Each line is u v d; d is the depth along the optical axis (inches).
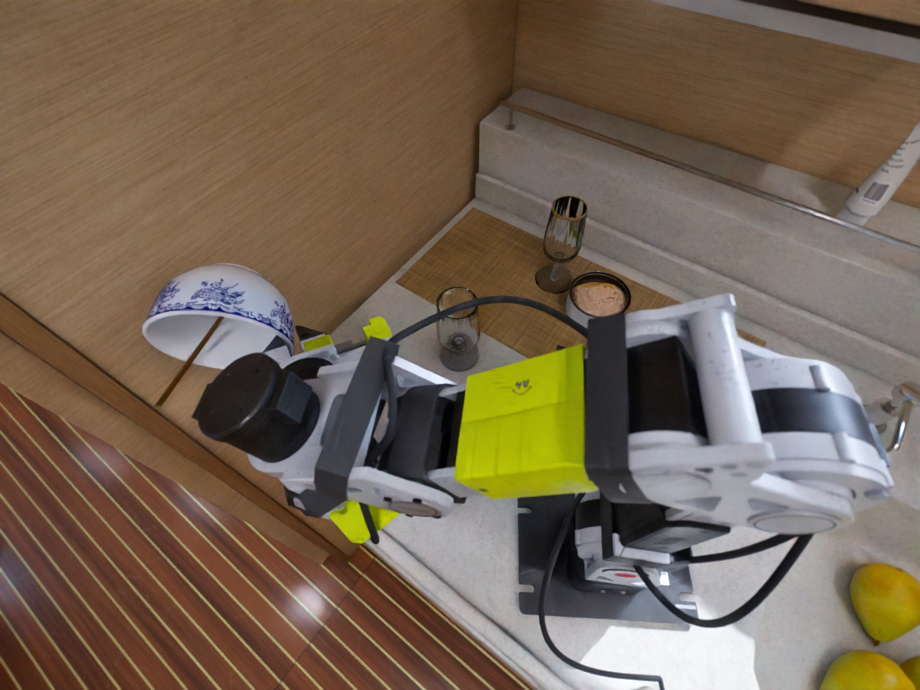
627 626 18.62
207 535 54.19
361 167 23.56
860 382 24.33
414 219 29.82
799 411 8.12
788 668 21.48
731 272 25.78
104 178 14.48
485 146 30.15
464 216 32.27
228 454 26.01
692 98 26.01
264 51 16.64
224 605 50.12
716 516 8.89
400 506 11.13
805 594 23.11
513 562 20.04
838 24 15.31
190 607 50.11
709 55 24.13
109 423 21.11
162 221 16.62
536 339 26.38
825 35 15.68
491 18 26.30
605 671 16.48
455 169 30.92
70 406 19.22
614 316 9.04
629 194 26.24
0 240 13.13
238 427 10.06
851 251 22.07
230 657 47.49
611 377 8.37
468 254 30.23
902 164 19.86
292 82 18.13
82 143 13.59
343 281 26.91
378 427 23.72
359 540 12.88
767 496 7.65
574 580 18.40
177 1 13.80
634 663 17.94
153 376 19.48
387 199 26.55
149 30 13.58
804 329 24.95
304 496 11.70
